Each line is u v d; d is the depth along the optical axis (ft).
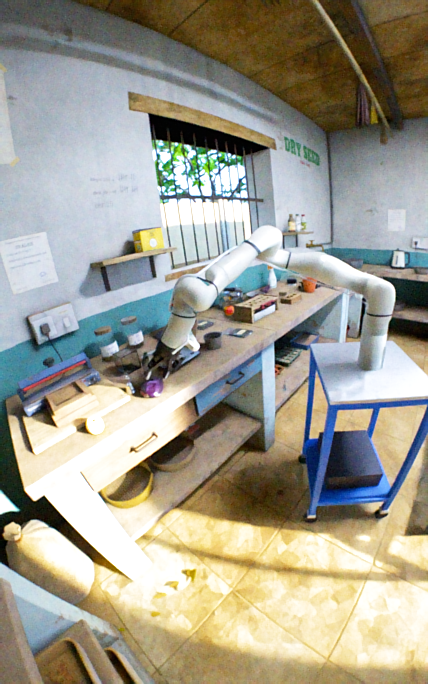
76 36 2.057
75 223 3.092
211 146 5.386
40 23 1.682
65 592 2.315
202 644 2.146
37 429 2.158
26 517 3.224
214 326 4.407
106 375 3.193
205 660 1.972
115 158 3.204
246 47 3.455
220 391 3.444
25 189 2.461
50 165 2.583
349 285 2.581
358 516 3.493
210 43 3.259
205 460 4.020
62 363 2.604
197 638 2.215
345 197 9.020
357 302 8.881
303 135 6.919
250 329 4.093
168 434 2.873
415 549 2.755
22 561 2.100
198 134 4.543
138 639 2.184
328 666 1.752
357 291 2.637
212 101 4.112
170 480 3.693
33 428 2.174
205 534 3.615
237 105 4.611
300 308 4.831
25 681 0.608
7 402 2.764
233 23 2.766
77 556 2.741
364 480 3.219
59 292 3.183
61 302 3.239
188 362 3.283
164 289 4.565
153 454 4.174
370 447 3.600
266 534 3.511
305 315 4.672
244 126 4.949
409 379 2.510
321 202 8.792
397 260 8.122
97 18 2.100
